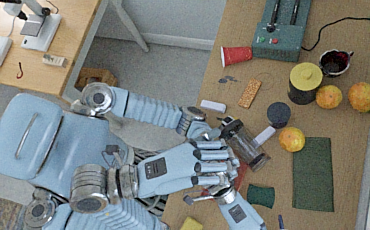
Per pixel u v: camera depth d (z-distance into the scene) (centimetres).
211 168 52.9
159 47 242.0
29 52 169.7
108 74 228.3
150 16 211.0
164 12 201.6
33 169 65.6
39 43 165.5
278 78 114.4
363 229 84.2
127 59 246.0
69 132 84.1
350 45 111.5
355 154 99.7
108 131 96.4
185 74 228.5
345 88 107.1
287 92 111.7
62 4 175.2
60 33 168.4
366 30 111.8
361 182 96.4
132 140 222.2
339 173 99.1
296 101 107.6
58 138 72.5
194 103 219.2
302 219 97.6
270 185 103.2
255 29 123.3
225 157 54.8
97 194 51.4
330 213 96.2
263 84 115.1
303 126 106.6
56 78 159.1
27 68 166.3
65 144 83.2
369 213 81.2
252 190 101.5
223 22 128.1
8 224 225.2
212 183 52.8
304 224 97.0
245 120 112.4
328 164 99.9
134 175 53.6
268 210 100.9
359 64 108.6
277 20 118.7
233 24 126.5
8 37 172.3
